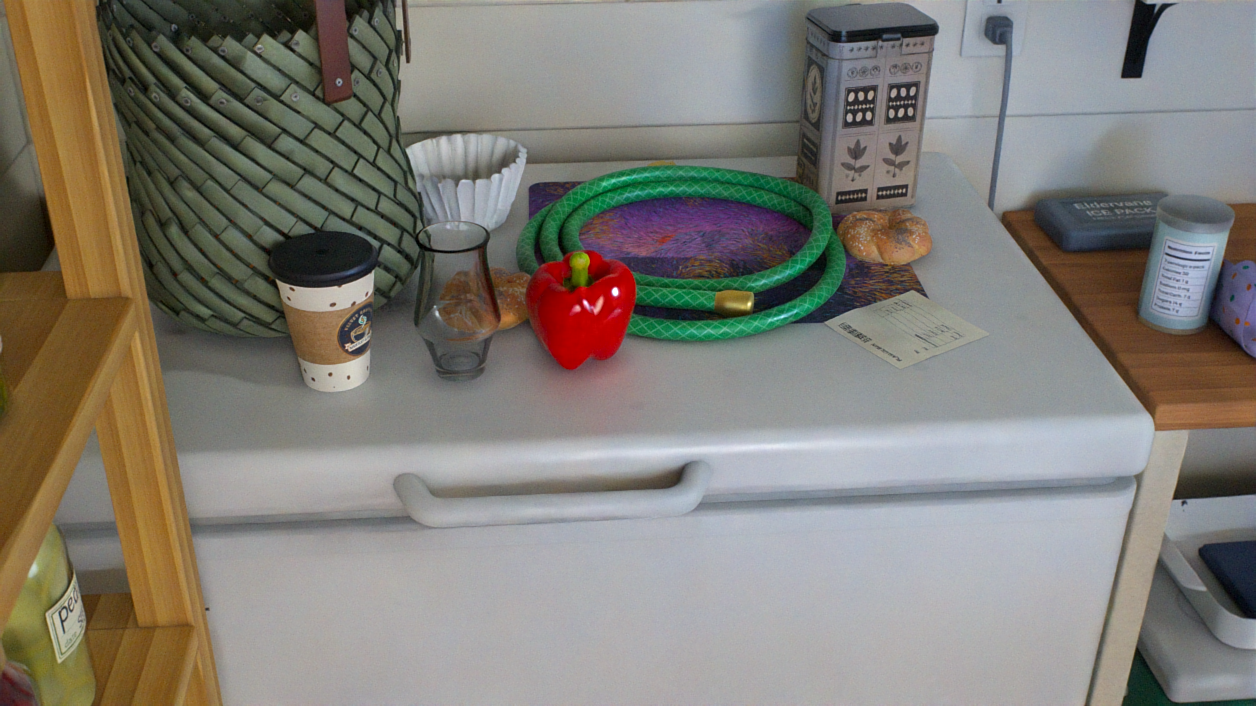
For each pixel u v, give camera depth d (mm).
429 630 1132
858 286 1271
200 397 1110
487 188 1332
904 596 1151
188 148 1089
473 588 1114
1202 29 1597
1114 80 1620
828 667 1184
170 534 942
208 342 1188
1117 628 1462
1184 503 1777
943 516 1111
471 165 1430
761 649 1168
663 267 1305
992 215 1415
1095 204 1630
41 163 806
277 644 1128
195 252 1126
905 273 1294
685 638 1156
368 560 1092
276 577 1094
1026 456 1084
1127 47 1598
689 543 1107
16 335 808
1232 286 1376
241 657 1132
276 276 1064
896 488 1110
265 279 1131
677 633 1153
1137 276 1536
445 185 1327
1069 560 1145
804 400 1105
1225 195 1705
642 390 1118
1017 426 1077
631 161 1540
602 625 1143
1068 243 1578
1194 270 1386
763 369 1147
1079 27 1585
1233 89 1637
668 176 1441
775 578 1131
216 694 1048
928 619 1166
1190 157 1676
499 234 1374
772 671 1182
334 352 1094
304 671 1144
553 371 1145
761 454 1065
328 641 1130
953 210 1422
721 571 1124
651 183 1434
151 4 1197
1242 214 1678
